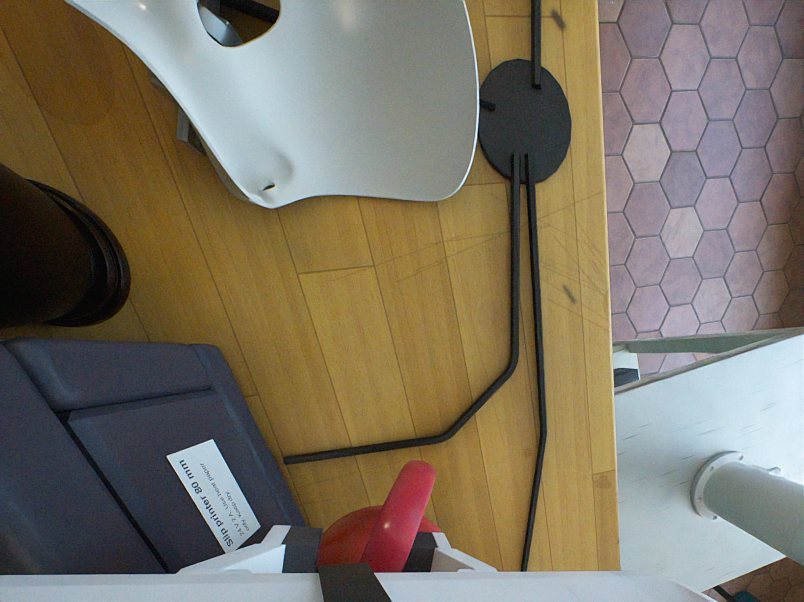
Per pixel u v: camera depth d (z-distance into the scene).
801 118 1.106
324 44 0.149
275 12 0.145
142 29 0.117
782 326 1.334
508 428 0.232
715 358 0.502
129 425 0.119
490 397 0.219
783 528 0.403
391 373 0.205
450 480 0.235
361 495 0.225
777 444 0.544
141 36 0.117
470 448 0.231
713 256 1.186
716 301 1.240
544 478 0.250
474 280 0.199
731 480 0.487
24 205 0.120
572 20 0.172
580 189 0.196
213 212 0.166
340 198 0.174
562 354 0.224
